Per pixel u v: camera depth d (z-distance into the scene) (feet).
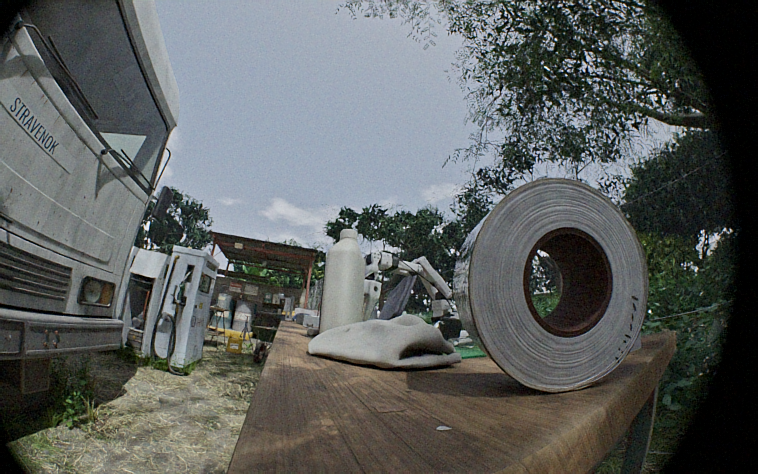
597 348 0.274
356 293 1.451
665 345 0.361
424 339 0.643
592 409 0.184
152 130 5.294
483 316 0.366
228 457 2.973
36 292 1.696
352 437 0.211
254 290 25.006
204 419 4.131
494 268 0.377
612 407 0.184
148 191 4.613
